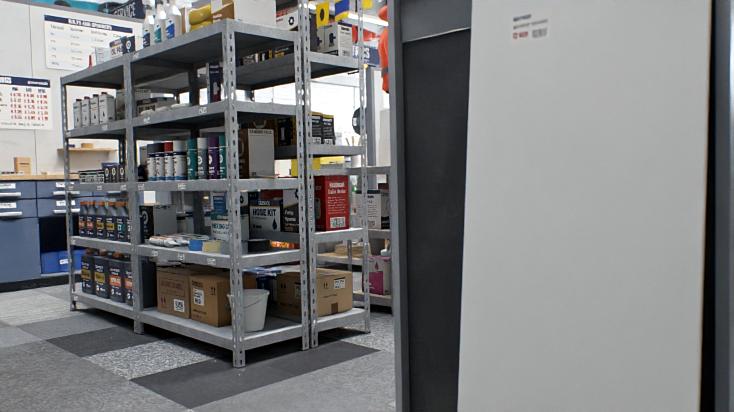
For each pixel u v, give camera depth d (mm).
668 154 1389
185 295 3188
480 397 1708
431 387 2037
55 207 5030
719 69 1368
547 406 1568
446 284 1973
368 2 9984
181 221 4144
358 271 5497
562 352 1546
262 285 3485
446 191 1956
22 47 5341
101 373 2701
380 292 3822
